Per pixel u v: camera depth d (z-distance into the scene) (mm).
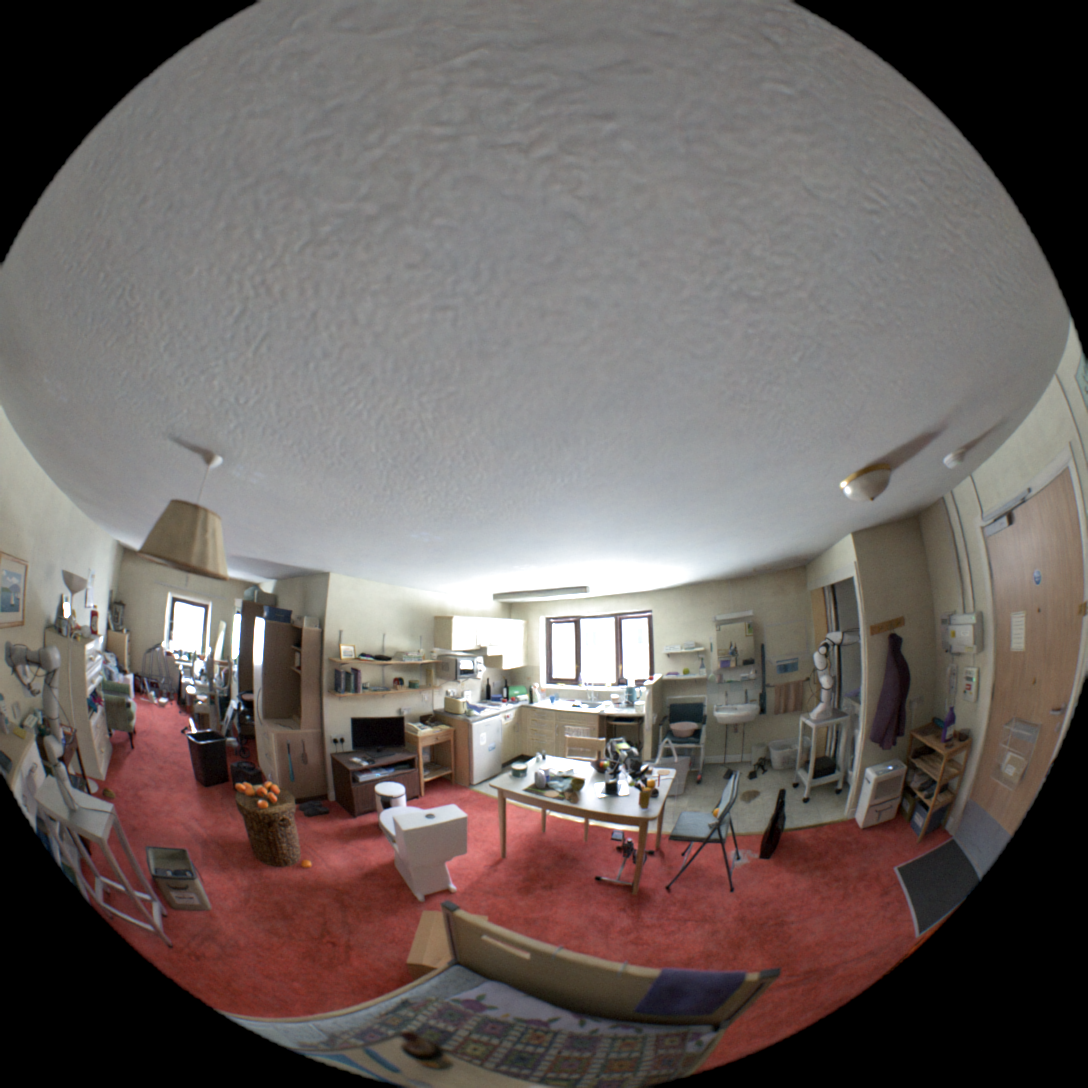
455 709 3277
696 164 185
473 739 3033
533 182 240
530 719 3779
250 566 2858
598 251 330
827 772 1420
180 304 263
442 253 330
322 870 1014
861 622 1472
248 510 1203
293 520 1342
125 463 648
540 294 404
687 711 3182
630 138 173
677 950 467
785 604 2999
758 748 2459
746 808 1687
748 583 3343
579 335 478
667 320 430
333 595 2758
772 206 202
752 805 1696
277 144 118
